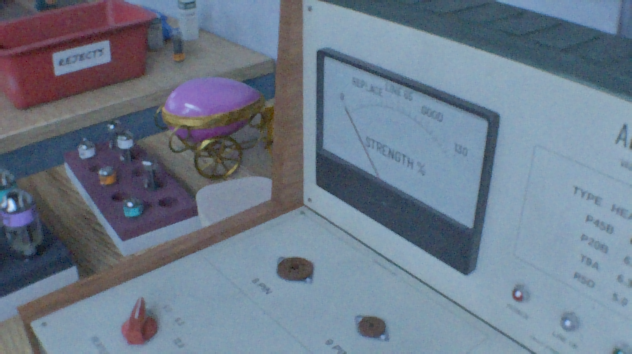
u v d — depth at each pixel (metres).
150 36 1.229
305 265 0.572
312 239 0.612
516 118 0.421
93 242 0.745
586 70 0.389
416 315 0.516
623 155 0.365
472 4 0.526
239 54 1.208
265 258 0.585
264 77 1.193
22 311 0.497
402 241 0.558
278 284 0.552
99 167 0.854
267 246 0.601
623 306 0.395
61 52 0.973
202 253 0.590
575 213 0.406
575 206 0.404
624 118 0.357
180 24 1.285
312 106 0.599
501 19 0.490
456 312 0.519
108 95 1.028
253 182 0.765
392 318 0.513
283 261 0.575
